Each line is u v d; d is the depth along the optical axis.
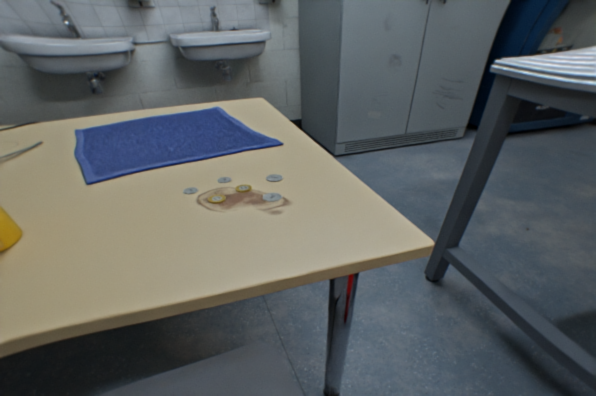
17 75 1.819
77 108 2.010
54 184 0.524
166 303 0.314
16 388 0.905
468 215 0.964
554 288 1.148
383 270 1.250
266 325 1.051
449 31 1.759
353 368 0.920
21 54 1.507
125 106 2.093
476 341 0.980
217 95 2.224
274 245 0.383
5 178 0.546
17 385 0.910
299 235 0.398
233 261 0.361
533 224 1.474
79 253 0.377
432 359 0.936
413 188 1.769
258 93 2.297
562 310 1.067
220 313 1.095
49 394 0.881
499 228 1.456
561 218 1.507
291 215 0.435
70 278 0.342
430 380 0.881
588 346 0.965
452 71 1.938
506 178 1.843
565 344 0.752
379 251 0.371
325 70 1.893
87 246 0.388
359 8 1.549
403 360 0.937
